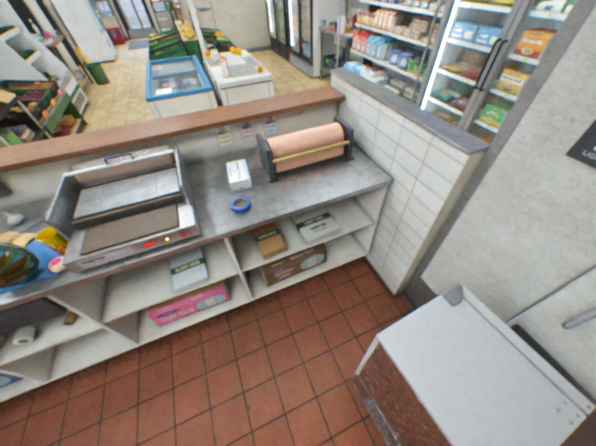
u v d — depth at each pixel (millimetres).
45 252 1165
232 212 1309
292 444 1355
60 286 1046
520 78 2004
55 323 1385
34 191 1395
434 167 1162
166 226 1121
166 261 1596
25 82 3511
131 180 1303
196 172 1566
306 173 1522
